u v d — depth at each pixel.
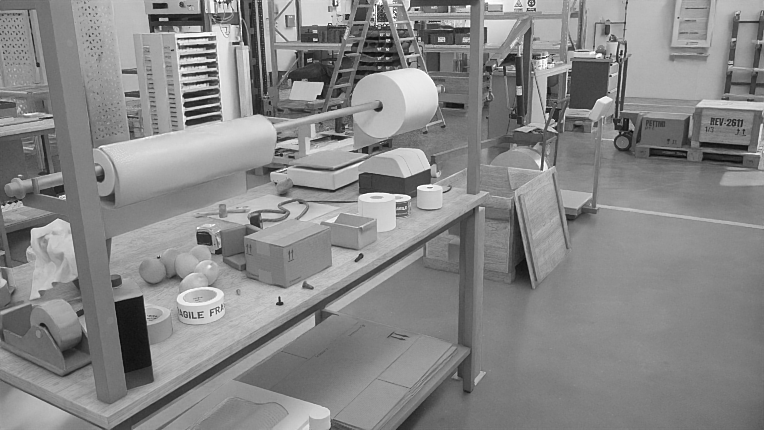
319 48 12.143
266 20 16.058
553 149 7.876
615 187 6.173
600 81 9.521
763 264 4.287
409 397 2.470
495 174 4.732
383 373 2.590
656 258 4.422
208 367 1.437
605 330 3.452
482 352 3.254
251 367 3.156
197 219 2.398
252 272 1.843
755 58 10.952
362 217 2.141
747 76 11.206
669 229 4.989
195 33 6.540
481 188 4.818
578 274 4.181
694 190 6.024
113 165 1.358
